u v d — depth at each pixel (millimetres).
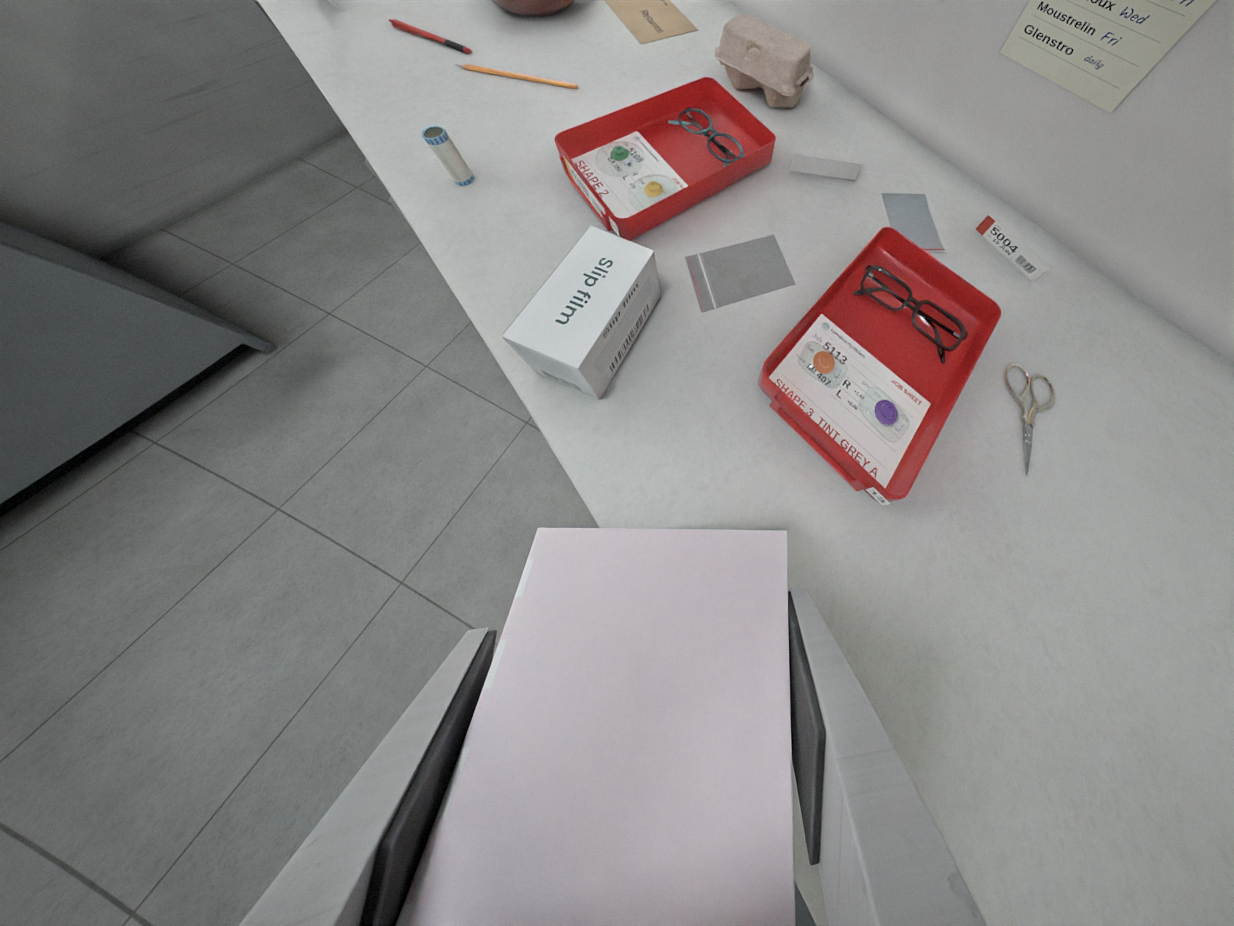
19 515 984
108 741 844
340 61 645
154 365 991
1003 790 327
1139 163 530
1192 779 349
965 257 608
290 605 939
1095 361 542
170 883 781
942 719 340
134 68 1190
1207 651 393
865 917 72
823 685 97
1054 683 363
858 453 431
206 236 1348
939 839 77
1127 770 344
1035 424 479
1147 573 418
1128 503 451
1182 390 537
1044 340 548
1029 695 356
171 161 1305
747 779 95
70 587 934
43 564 949
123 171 1244
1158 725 361
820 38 785
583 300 387
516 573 1002
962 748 334
